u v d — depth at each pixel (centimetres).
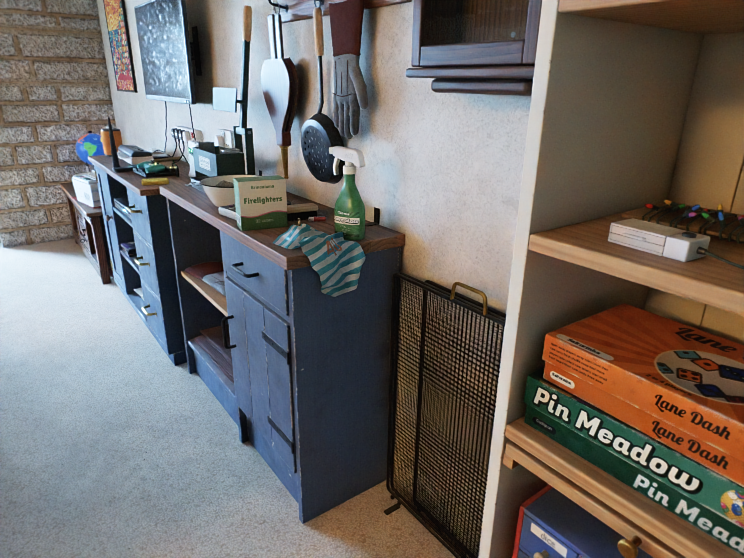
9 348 236.9
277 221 138.7
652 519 54.4
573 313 71.3
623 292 78.6
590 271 70.8
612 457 59.6
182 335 222.5
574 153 60.6
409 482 145.9
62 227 394.0
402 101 126.6
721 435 49.0
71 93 372.6
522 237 60.7
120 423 186.7
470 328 113.3
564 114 57.3
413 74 101.7
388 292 139.0
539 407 66.4
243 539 140.3
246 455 171.8
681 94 71.6
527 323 65.1
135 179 213.8
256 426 159.1
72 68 368.4
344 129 138.9
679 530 52.9
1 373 216.9
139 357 231.1
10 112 354.7
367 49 133.5
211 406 197.3
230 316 155.5
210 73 222.3
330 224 143.5
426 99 119.8
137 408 195.3
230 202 157.1
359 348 138.6
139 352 235.4
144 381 212.9
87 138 365.3
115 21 327.5
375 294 136.4
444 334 131.2
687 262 50.8
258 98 189.8
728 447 48.7
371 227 141.1
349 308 132.4
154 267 209.1
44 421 187.1
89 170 364.8
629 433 56.9
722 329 75.7
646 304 84.1
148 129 321.8
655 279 49.0
